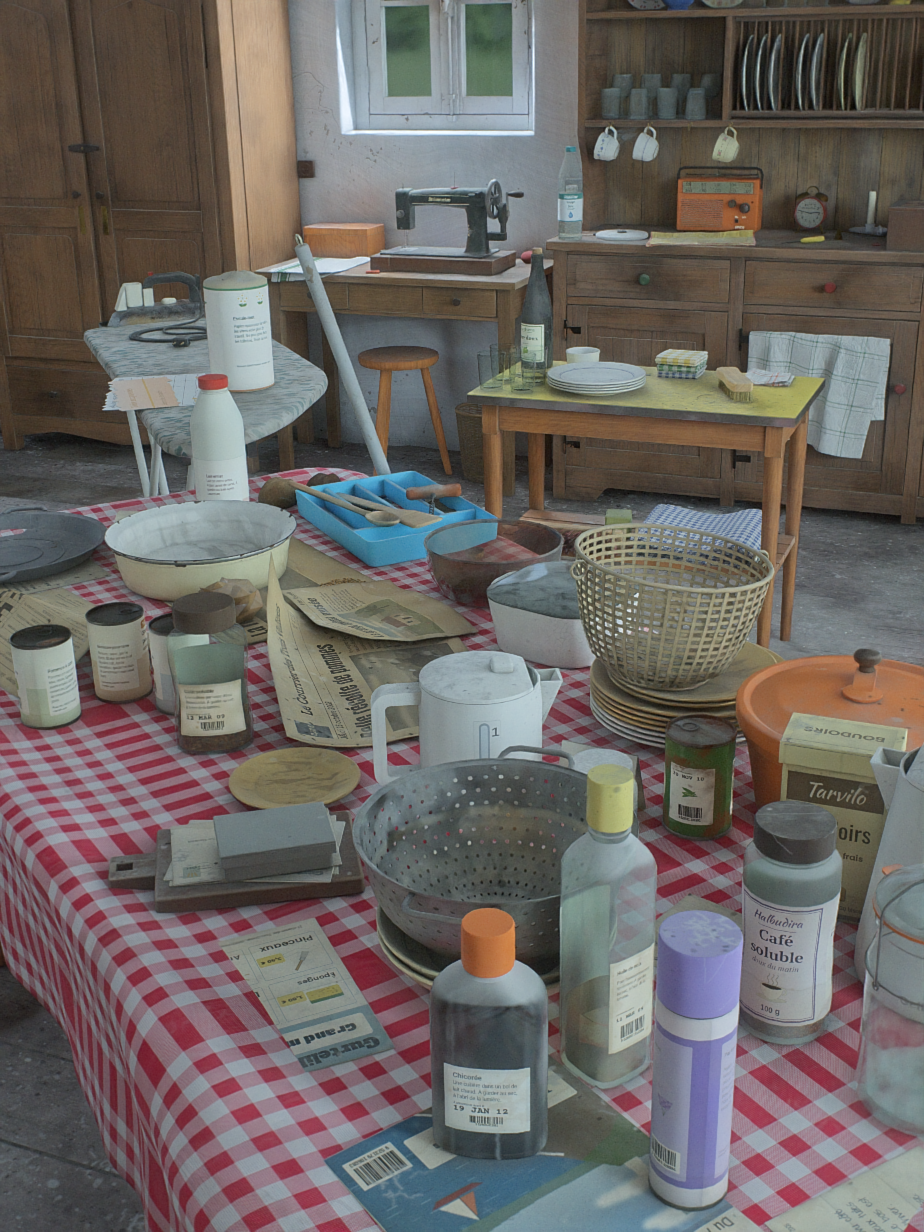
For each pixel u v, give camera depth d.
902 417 4.585
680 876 1.445
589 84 4.810
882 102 4.615
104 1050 1.414
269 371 2.995
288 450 5.435
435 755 1.540
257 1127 1.118
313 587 2.137
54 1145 2.203
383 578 2.241
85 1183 2.128
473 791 1.379
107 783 1.646
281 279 5.131
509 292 4.887
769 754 1.462
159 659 1.786
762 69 4.684
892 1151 1.089
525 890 1.355
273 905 1.412
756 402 3.463
